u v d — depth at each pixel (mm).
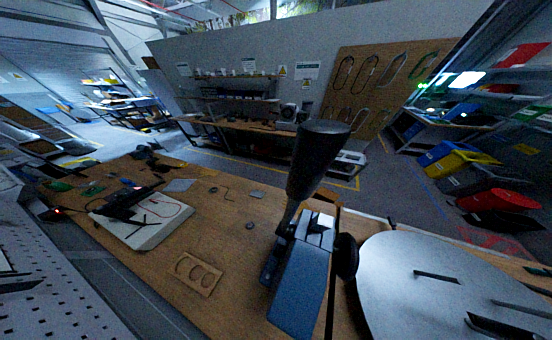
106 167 1060
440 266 427
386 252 462
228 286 449
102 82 3221
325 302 414
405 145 2399
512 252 1158
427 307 352
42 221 538
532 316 337
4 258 286
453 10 880
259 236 588
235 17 5690
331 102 1609
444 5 878
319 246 266
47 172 1067
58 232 524
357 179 1994
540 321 330
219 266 496
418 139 2300
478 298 365
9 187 524
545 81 1494
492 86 1820
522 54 1668
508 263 494
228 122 2074
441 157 2001
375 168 2225
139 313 343
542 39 1668
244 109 2228
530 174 1331
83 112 4483
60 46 4090
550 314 282
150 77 2312
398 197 1693
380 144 2992
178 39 1710
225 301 419
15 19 3363
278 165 2334
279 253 483
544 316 287
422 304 357
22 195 694
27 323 206
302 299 213
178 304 414
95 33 4430
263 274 443
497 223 1229
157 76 2230
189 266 489
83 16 4279
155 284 455
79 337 218
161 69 2210
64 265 344
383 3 956
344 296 425
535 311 298
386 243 487
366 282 396
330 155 64
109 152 2821
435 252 460
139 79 5984
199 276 464
